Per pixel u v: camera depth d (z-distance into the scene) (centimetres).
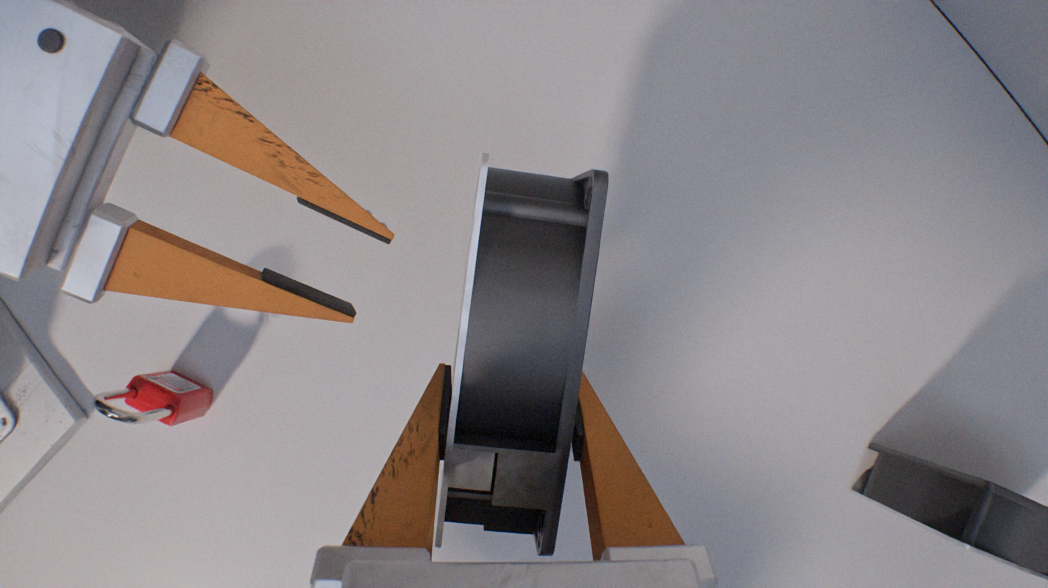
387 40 40.8
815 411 40.6
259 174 18.2
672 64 41.5
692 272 40.8
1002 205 42.0
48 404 37.3
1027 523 28.7
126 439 38.7
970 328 41.4
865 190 41.6
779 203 41.3
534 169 40.7
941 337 41.3
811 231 41.3
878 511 40.4
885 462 37.7
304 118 40.3
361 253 40.0
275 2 40.7
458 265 40.2
